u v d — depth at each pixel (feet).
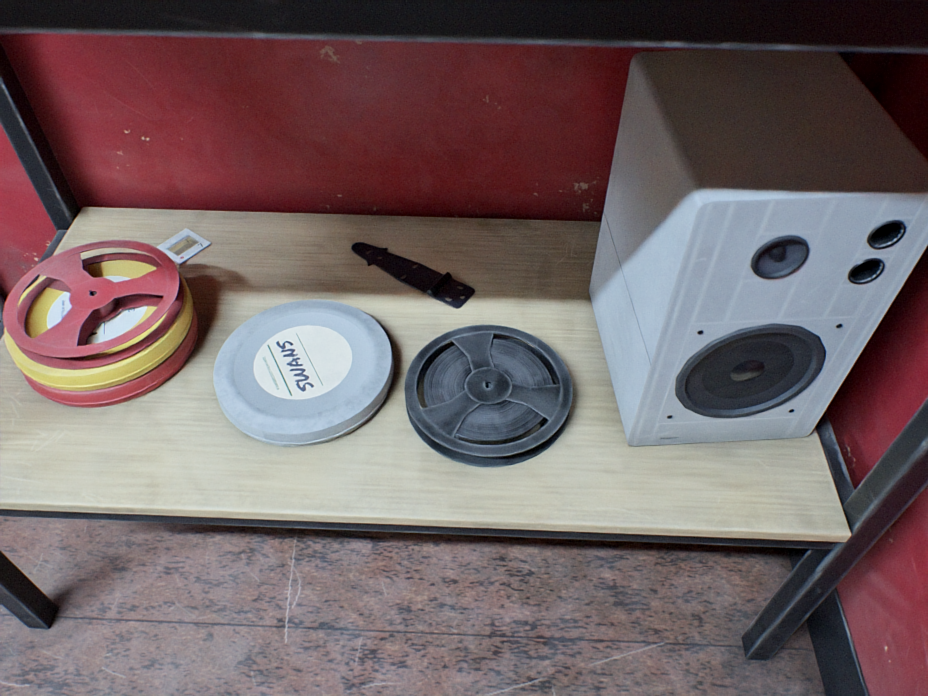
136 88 2.926
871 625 2.713
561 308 2.903
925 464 1.973
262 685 3.039
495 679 3.057
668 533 2.297
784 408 2.352
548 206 3.273
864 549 2.342
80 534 3.488
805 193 1.727
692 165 1.803
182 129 3.057
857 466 2.850
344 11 1.145
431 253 3.118
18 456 2.439
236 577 3.348
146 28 1.179
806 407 2.355
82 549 3.437
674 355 2.118
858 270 1.962
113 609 3.249
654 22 1.138
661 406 2.302
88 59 2.842
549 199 3.244
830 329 2.075
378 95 2.904
